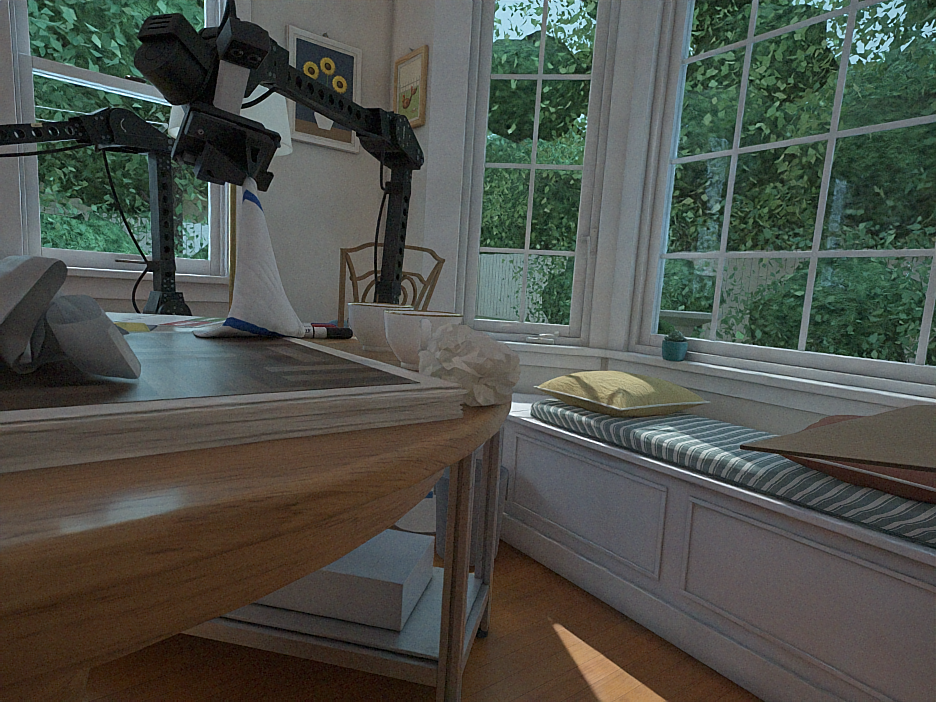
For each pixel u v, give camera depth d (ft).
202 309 7.066
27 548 0.629
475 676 4.153
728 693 4.177
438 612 4.049
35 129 3.564
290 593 3.961
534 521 6.012
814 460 3.857
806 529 3.911
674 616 4.665
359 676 4.084
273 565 1.060
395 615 3.795
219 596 0.982
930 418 1.809
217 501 0.768
